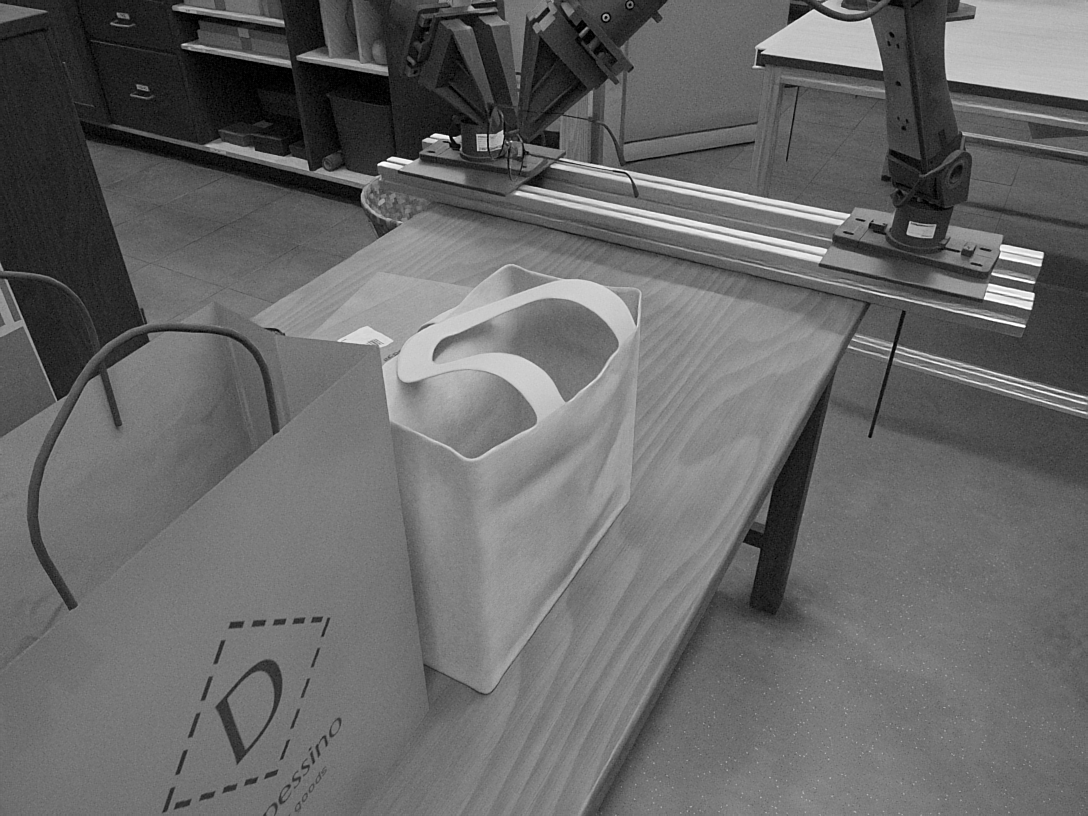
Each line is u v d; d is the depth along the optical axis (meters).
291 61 2.978
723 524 0.788
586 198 1.265
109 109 3.593
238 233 3.024
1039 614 1.670
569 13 0.689
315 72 3.067
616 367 0.624
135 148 3.685
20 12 1.781
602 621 0.702
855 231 1.135
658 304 1.102
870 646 1.614
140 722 0.362
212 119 3.431
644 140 3.488
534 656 0.675
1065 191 3.258
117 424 0.449
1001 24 1.985
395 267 1.187
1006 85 1.627
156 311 2.605
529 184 1.400
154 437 0.477
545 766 0.602
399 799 0.584
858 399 2.226
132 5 3.212
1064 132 3.741
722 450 0.872
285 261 2.855
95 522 0.455
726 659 1.593
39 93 1.834
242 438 0.544
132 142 3.708
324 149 3.217
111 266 2.103
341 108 3.043
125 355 2.212
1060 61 1.749
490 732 0.623
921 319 2.536
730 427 0.901
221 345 0.506
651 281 1.150
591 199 1.262
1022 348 2.409
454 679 0.659
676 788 1.396
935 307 1.062
